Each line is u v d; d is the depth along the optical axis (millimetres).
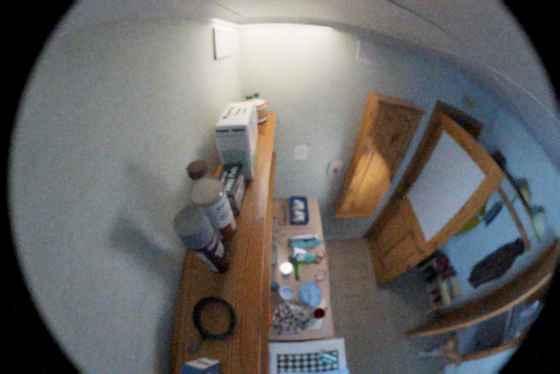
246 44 786
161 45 230
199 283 368
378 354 1195
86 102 104
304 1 352
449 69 732
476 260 1107
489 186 576
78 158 109
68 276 63
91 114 120
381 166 1267
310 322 946
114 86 151
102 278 130
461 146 826
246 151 547
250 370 225
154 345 181
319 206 1842
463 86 799
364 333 1436
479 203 658
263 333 509
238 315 324
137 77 199
